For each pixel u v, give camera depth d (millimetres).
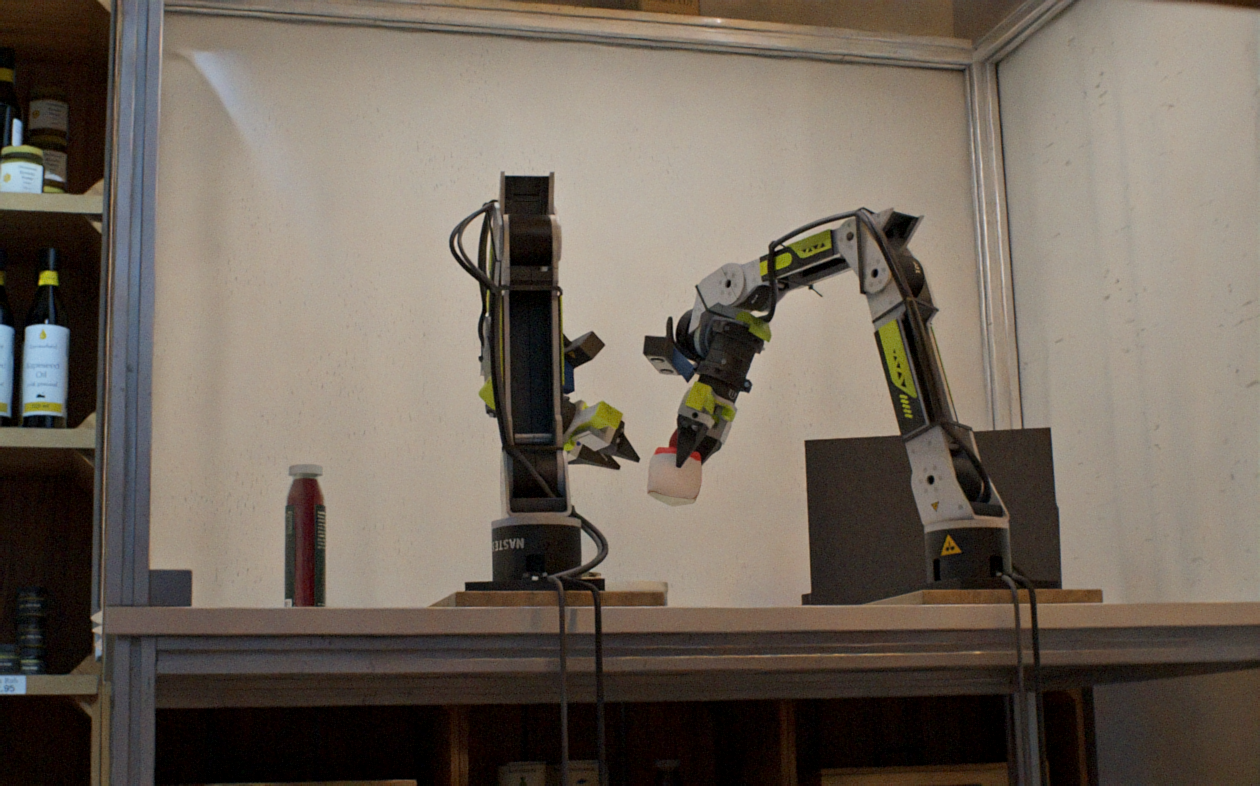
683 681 2725
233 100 2775
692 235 2922
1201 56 2491
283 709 2998
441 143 2848
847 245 2246
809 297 2951
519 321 2065
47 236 2865
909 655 1943
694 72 2979
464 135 2864
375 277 2778
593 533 1986
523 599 1853
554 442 2008
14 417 2977
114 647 1906
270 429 2697
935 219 3038
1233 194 2404
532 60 2917
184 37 2777
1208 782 3046
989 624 1962
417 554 2719
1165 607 2019
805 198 2983
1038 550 2404
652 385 2861
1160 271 2581
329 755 3003
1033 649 1937
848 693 2786
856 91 3049
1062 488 2828
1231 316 2410
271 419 2701
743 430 2882
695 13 3181
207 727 2982
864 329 2970
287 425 2708
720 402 2382
